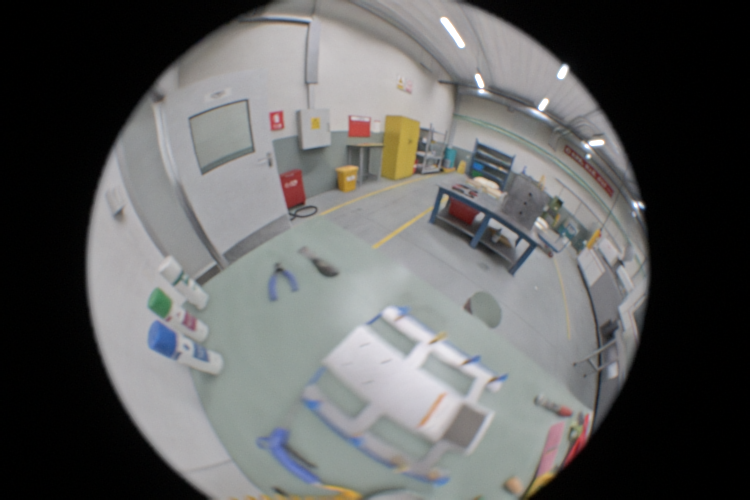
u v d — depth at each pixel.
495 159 4.004
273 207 1.561
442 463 0.121
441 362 0.294
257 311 0.354
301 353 0.299
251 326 0.322
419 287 0.437
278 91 0.997
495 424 0.159
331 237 0.570
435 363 0.294
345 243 0.549
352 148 2.597
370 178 3.509
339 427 0.192
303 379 0.260
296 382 0.253
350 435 0.181
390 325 0.359
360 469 0.127
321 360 0.294
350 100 1.787
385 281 0.447
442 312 0.383
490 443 0.124
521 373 0.233
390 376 0.270
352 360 0.291
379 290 0.425
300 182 2.115
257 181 1.227
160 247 0.258
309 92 1.259
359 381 0.262
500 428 0.145
